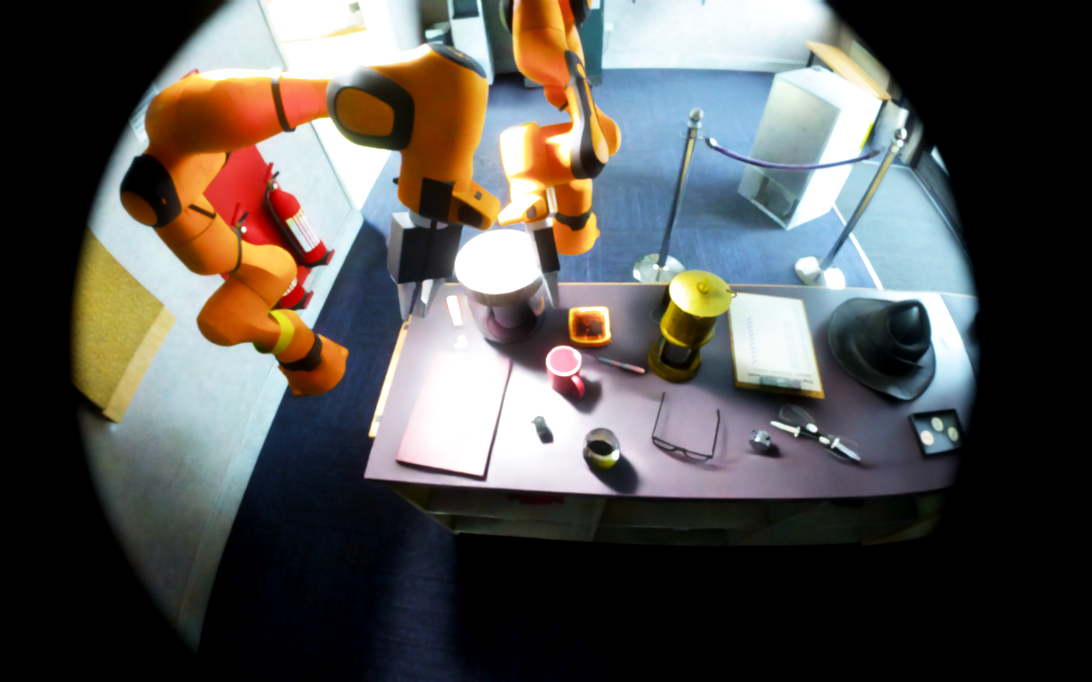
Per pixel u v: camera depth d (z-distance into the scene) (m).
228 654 1.411
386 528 1.697
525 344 1.086
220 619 1.498
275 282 0.818
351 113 0.404
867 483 0.789
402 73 0.389
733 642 1.334
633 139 3.279
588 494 0.855
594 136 0.743
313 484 1.836
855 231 2.460
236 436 1.822
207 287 1.642
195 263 0.667
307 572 1.608
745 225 2.570
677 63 4.077
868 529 1.333
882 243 2.381
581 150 0.740
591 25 3.401
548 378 0.985
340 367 1.078
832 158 2.102
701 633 1.367
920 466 0.788
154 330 1.314
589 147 0.738
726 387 0.959
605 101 3.728
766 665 1.269
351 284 2.583
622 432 0.920
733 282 2.300
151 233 1.344
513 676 1.349
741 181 2.677
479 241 0.975
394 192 3.142
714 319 0.800
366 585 1.568
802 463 0.835
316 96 0.501
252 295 0.780
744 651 1.310
